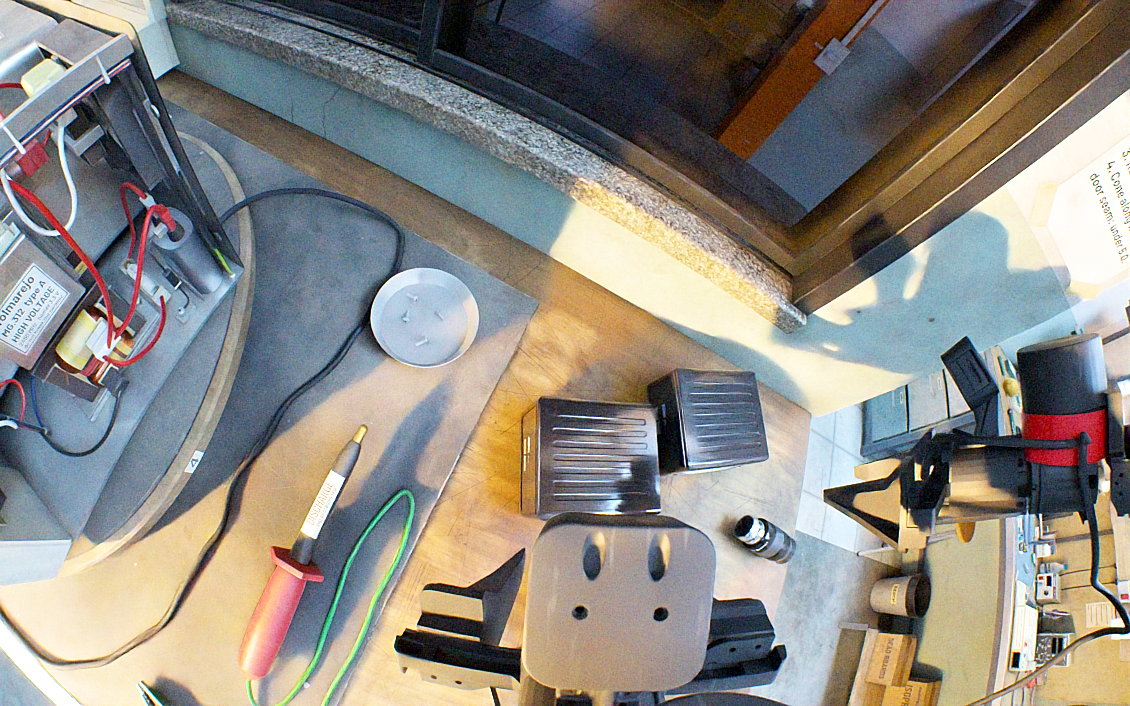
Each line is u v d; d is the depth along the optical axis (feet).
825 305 1.258
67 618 0.478
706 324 1.614
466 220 1.596
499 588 0.563
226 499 0.880
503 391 1.358
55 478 0.536
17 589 0.411
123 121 0.426
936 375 4.942
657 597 0.275
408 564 1.029
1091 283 0.581
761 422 1.384
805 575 4.582
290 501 0.973
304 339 1.183
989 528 3.931
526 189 1.411
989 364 3.934
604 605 0.275
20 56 0.262
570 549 0.293
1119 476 0.256
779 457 1.621
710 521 1.391
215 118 1.388
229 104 1.444
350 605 0.906
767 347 1.566
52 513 0.495
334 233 1.368
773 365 1.640
